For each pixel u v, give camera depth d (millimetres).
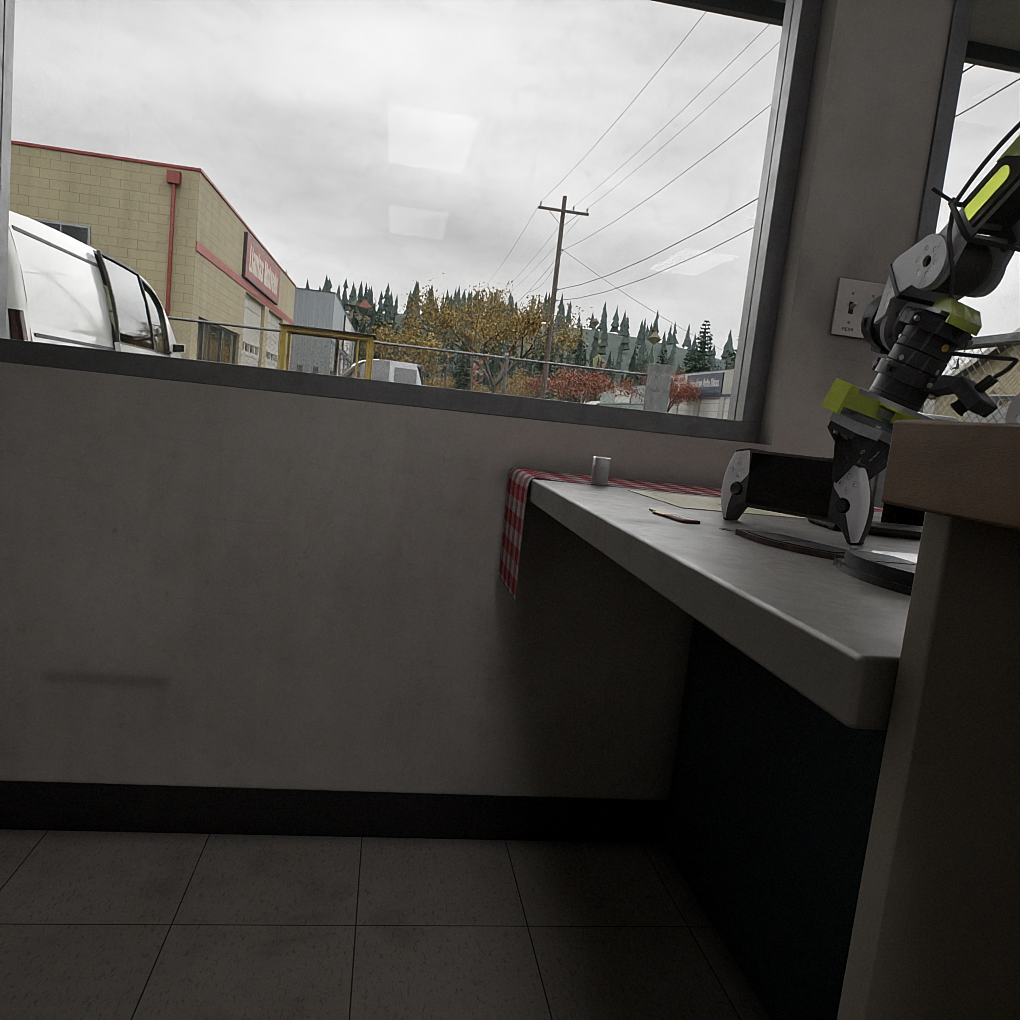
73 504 1464
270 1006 1157
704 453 1628
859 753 1076
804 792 1200
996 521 312
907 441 369
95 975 1180
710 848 1498
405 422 1531
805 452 1660
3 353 1466
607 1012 1217
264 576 1533
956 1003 411
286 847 1565
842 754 1114
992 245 758
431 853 1599
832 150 1580
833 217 1599
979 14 2793
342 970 1245
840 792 1111
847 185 1594
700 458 1629
